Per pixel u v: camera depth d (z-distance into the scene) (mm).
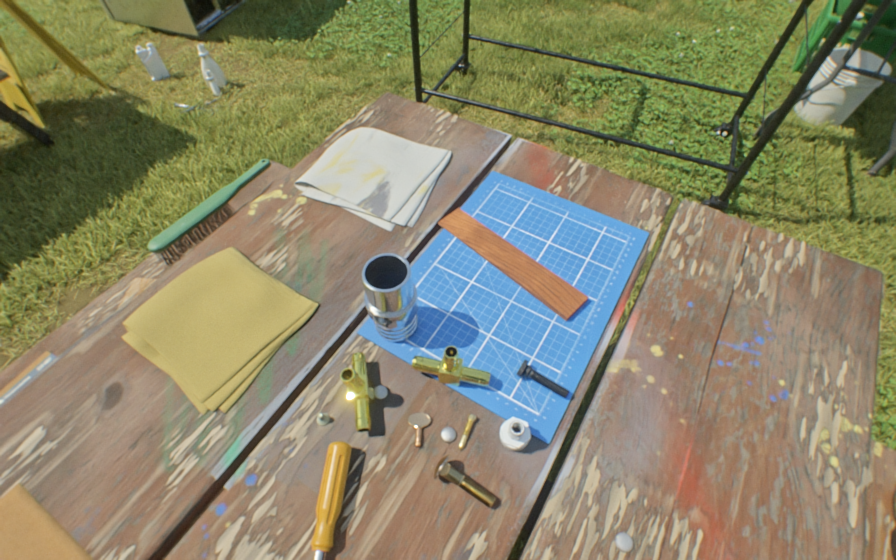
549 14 2494
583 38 2288
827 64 1778
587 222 548
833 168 1689
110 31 2401
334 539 387
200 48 1950
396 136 634
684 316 473
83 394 425
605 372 445
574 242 530
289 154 1777
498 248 519
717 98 1977
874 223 1508
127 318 475
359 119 678
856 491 372
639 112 1929
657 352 449
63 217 1598
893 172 1686
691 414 411
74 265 1460
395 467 386
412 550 350
